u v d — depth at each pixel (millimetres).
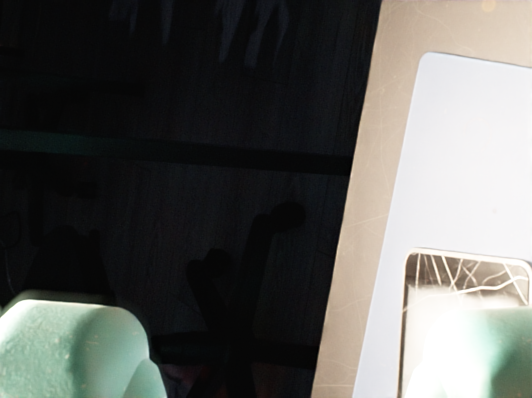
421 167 385
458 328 90
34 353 86
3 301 3429
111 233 2578
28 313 91
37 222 2852
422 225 383
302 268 1766
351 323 426
